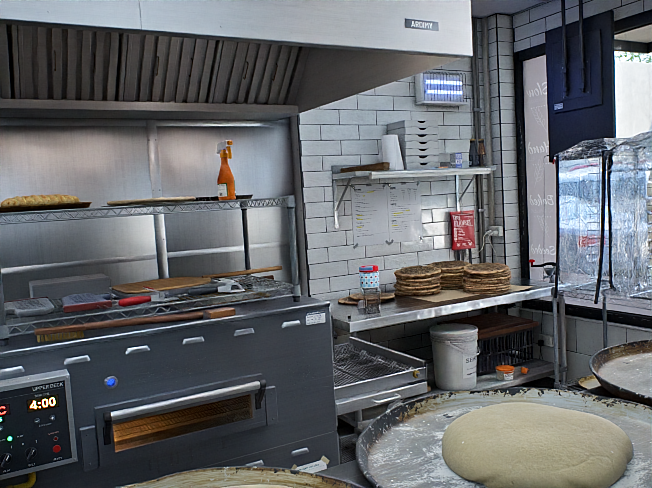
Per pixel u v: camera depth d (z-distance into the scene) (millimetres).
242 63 3474
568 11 4274
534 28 4543
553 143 4409
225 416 2294
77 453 1972
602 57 4005
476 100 4719
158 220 3718
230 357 2213
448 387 3926
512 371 4065
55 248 3449
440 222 4633
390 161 4135
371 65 3053
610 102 3984
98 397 1997
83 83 3150
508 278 4053
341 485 596
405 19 2282
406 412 796
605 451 604
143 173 3667
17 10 1661
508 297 3953
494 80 4712
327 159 4137
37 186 3391
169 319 2133
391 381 2659
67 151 3458
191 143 3801
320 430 2409
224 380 2200
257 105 3656
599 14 3995
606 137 4033
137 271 3674
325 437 2421
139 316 2145
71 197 2063
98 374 1994
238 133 3947
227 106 3566
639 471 615
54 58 2999
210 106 3517
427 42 2336
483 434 634
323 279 4161
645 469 619
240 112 3624
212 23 1925
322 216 4137
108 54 3118
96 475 2004
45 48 2947
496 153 4764
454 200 4691
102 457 1986
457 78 4558
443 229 4650
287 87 3692
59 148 3437
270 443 2305
